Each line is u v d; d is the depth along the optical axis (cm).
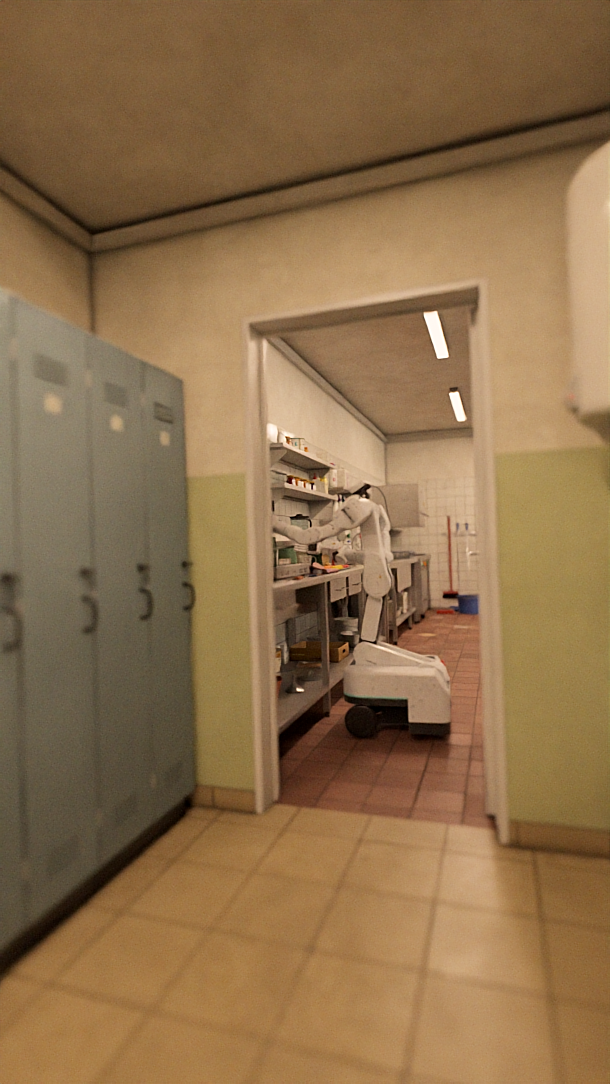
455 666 502.5
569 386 167.7
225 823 229.2
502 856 199.0
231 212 238.1
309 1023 132.0
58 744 165.8
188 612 237.8
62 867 165.6
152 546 214.7
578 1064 119.6
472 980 143.4
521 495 205.7
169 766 220.3
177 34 162.2
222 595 242.5
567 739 200.5
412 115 195.8
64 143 204.0
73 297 252.7
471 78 180.9
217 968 150.2
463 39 166.8
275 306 235.9
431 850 204.3
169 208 244.8
